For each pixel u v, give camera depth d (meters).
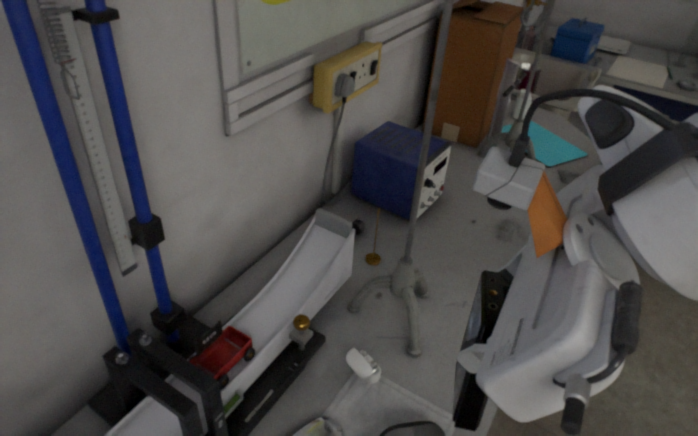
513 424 1.533
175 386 0.678
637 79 1.955
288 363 0.777
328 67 0.895
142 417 0.639
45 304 0.616
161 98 0.657
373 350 0.830
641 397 1.637
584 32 1.956
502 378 0.267
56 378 0.672
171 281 0.807
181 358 0.604
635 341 0.230
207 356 0.706
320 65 0.912
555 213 0.309
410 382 0.784
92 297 0.677
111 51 0.502
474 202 1.196
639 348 1.804
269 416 0.723
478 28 1.243
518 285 0.335
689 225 0.235
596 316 0.254
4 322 0.577
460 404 0.400
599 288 0.269
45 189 0.562
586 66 1.971
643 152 0.247
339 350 0.826
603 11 2.371
